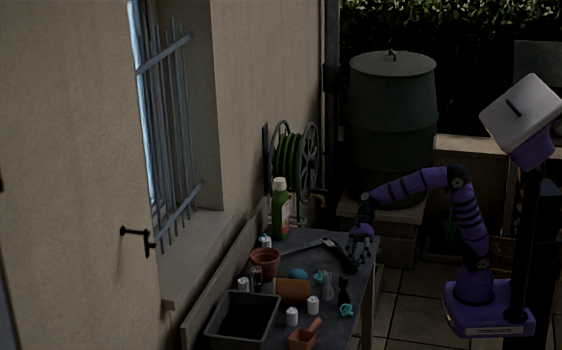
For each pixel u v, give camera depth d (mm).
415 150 4115
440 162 4656
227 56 2751
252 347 2373
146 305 2248
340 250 2940
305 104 4043
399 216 4222
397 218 4228
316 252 2979
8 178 1525
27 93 1562
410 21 4706
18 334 1612
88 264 1880
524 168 2489
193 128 2754
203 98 2691
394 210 4285
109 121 1919
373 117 4047
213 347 2416
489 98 4974
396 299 4113
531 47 4137
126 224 2067
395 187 2734
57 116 1680
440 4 4615
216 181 2824
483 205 4700
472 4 4680
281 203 2990
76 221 1803
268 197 3481
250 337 2433
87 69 1789
